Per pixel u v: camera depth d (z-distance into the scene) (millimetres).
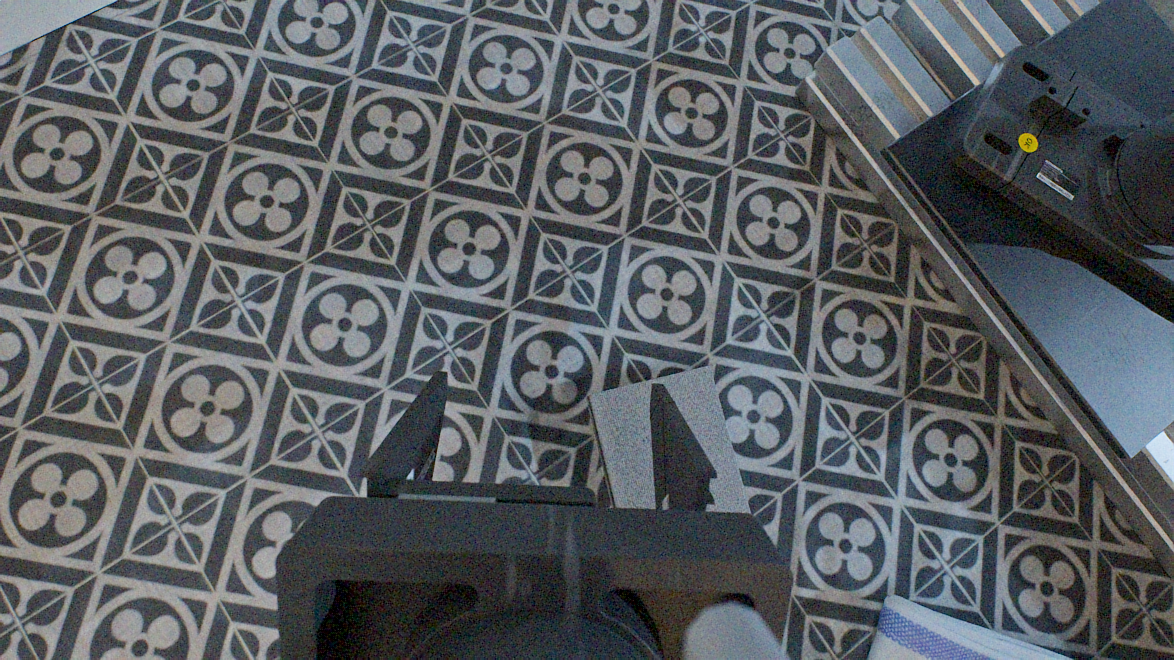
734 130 319
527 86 314
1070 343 262
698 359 294
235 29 306
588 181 307
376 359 281
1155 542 286
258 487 266
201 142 294
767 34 332
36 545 254
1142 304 268
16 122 288
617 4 328
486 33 318
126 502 260
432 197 298
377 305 286
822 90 310
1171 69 294
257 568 260
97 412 266
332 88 305
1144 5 300
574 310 293
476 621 106
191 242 284
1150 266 261
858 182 320
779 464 287
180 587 256
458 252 294
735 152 317
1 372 266
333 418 274
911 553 285
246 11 309
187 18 305
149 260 281
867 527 285
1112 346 263
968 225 268
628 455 266
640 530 114
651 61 323
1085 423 287
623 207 306
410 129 304
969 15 298
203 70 301
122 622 252
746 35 331
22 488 258
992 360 307
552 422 282
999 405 302
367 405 277
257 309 281
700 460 145
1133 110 276
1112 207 258
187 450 266
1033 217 272
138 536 258
